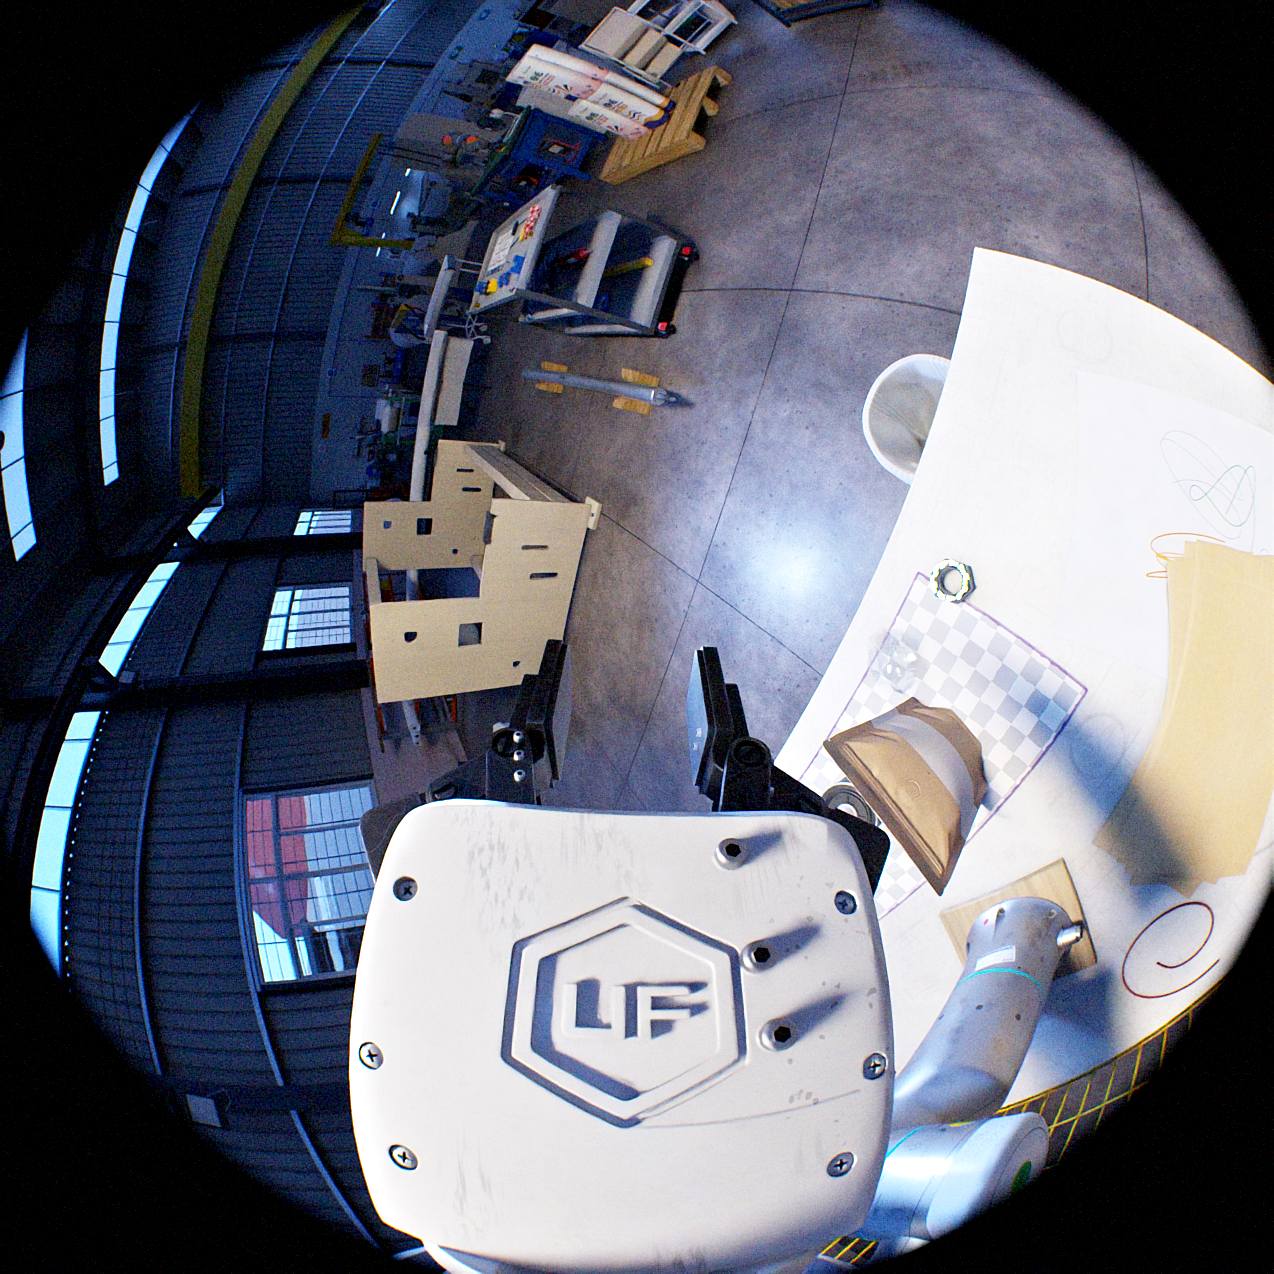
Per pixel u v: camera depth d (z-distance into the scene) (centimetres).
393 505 339.9
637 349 206.5
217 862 289.7
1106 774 25.8
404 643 222.1
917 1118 12.1
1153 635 21.9
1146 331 14.6
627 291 183.8
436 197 544.1
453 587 550.5
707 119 132.2
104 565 508.1
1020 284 26.1
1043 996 18.0
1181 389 13.4
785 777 11.3
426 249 528.5
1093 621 28.2
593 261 151.5
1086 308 20.3
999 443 34.8
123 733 315.8
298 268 767.6
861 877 7.0
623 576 231.2
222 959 200.6
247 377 872.2
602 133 212.9
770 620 158.1
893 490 114.8
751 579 163.8
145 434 676.6
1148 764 20.5
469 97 343.4
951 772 33.6
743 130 118.6
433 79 479.8
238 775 390.2
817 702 58.7
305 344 948.9
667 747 212.1
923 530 44.5
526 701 13.2
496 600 243.7
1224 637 13.0
